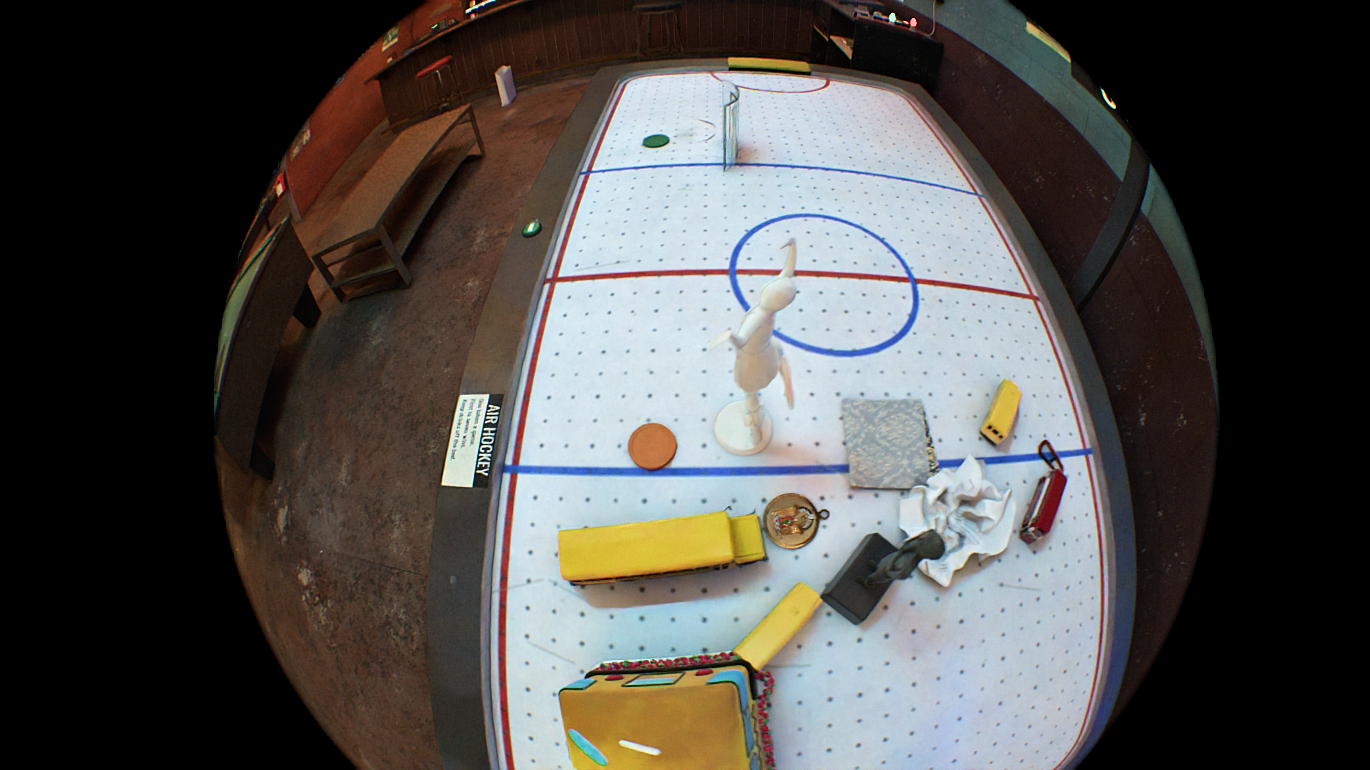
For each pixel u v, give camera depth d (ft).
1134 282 2.555
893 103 3.669
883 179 2.916
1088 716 1.186
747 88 3.631
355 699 3.103
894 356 2.209
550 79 9.689
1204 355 1.387
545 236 2.519
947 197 2.874
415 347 5.409
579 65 8.987
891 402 2.068
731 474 1.946
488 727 1.363
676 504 1.889
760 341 1.379
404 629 3.745
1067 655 1.453
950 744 1.351
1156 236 1.903
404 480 4.551
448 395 5.058
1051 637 1.522
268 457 4.271
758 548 1.670
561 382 2.146
